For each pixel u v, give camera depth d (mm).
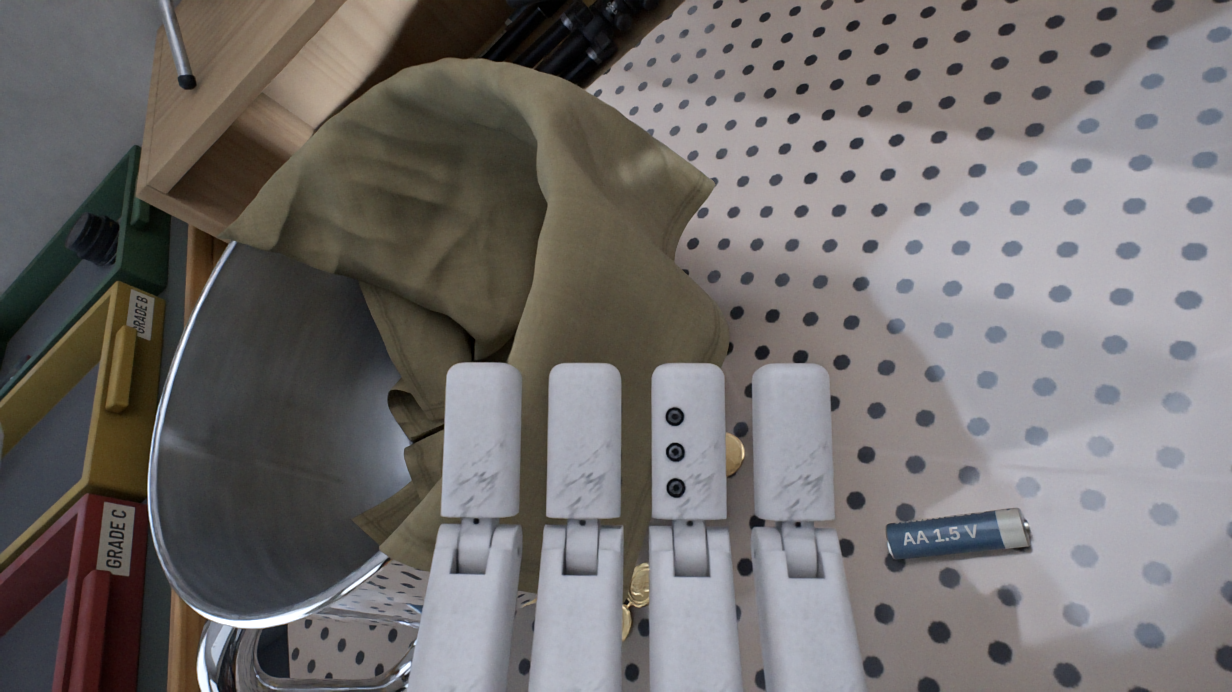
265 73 610
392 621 243
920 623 270
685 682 111
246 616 214
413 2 942
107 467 597
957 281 314
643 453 237
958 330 306
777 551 125
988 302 303
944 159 341
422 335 370
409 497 376
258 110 912
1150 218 281
